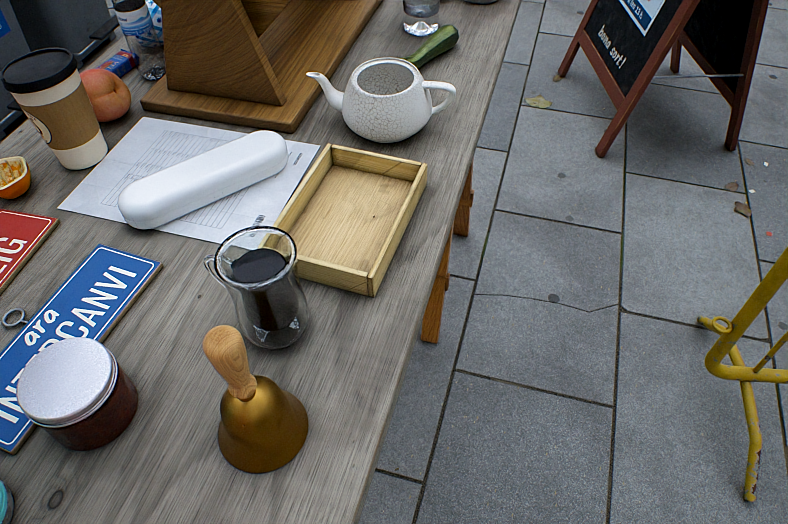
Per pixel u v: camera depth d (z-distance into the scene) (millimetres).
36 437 529
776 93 2203
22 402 479
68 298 628
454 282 1612
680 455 1271
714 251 1667
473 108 860
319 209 716
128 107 847
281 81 883
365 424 534
